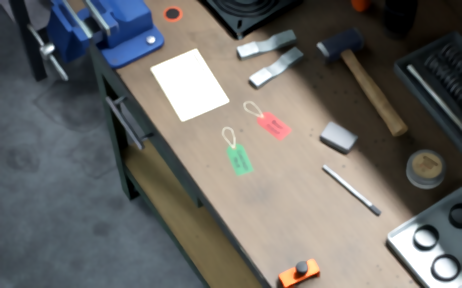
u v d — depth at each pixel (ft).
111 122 9.055
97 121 10.632
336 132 7.105
